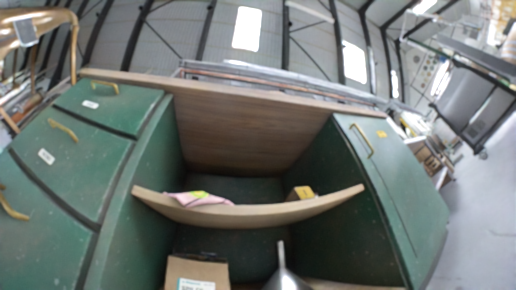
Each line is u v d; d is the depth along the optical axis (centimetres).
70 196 10.0
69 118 23.2
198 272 18.0
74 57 248.2
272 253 45.0
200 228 53.8
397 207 16.6
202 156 72.5
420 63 783.4
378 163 32.3
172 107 49.8
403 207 15.8
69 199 9.4
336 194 27.9
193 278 16.0
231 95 50.4
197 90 48.9
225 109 53.9
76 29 248.4
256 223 37.4
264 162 77.0
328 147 53.6
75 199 10.3
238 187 81.1
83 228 7.4
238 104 52.6
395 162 32.2
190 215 27.5
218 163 76.7
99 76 42.9
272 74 256.5
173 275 15.4
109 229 10.8
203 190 74.7
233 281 29.7
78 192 11.7
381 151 37.6
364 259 13.1
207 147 67.5
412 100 919.9
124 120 31.7
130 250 12.7
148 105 39.3
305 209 26.5
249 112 54.9
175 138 56.6
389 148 39.4
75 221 7.3
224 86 52.8
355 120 54.4
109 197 15.7
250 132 61.4
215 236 51.5
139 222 20.3
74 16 227.3
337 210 35.2
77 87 34.8
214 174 85.7
